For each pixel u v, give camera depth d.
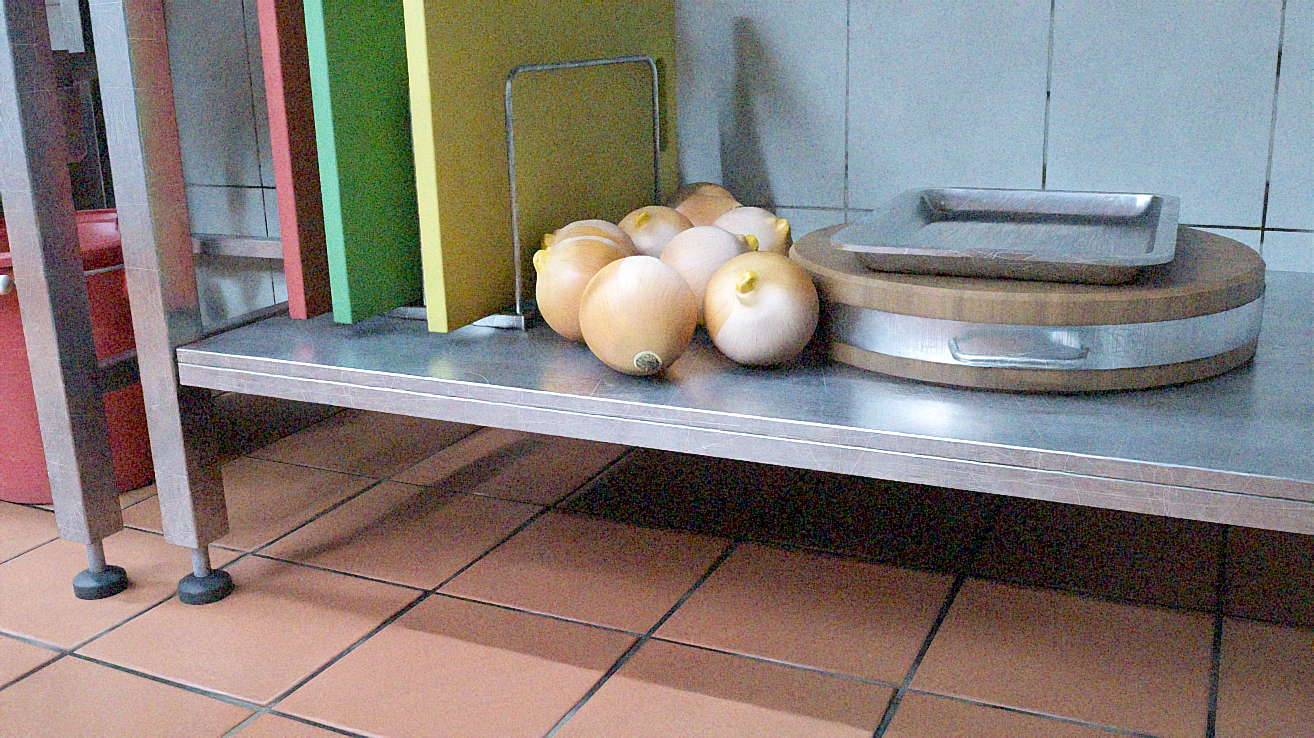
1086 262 0.748
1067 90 1.176
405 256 1.005
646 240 1.015
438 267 0.901
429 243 0.899
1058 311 0.749
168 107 0.919
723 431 0.756
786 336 0.811
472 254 0.933
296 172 0.943
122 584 1.034
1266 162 1.116
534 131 0.997
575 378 0.833
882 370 0.811
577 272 0.880
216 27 1.607
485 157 0.936
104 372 1.008
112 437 1.233
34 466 1.214
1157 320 0.755
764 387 0.801
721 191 1.184
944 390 0.783
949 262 0.797
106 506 1.014
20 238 0.941
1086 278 0.769
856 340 0.821
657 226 1.021
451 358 0.892
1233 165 1.129
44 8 0.916
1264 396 0.752
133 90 0.890
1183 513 0.648
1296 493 0.621
